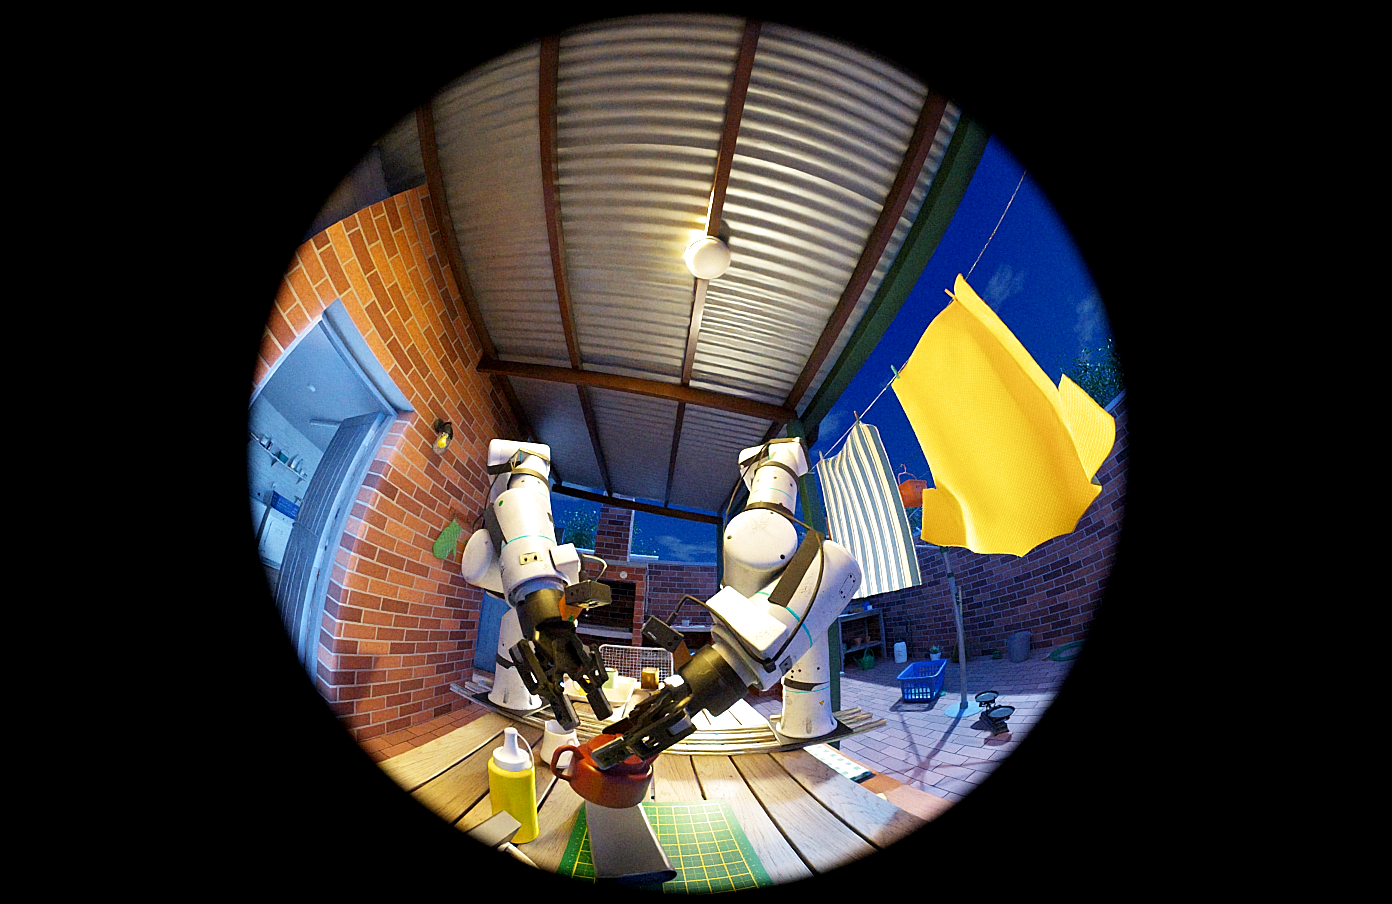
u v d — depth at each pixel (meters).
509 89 0.360
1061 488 0.253
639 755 0.142
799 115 0.491
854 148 0.547
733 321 1.372
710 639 2.964
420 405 1.119
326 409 1.323
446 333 1.224
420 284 0.895
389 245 0.595
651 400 1.993
